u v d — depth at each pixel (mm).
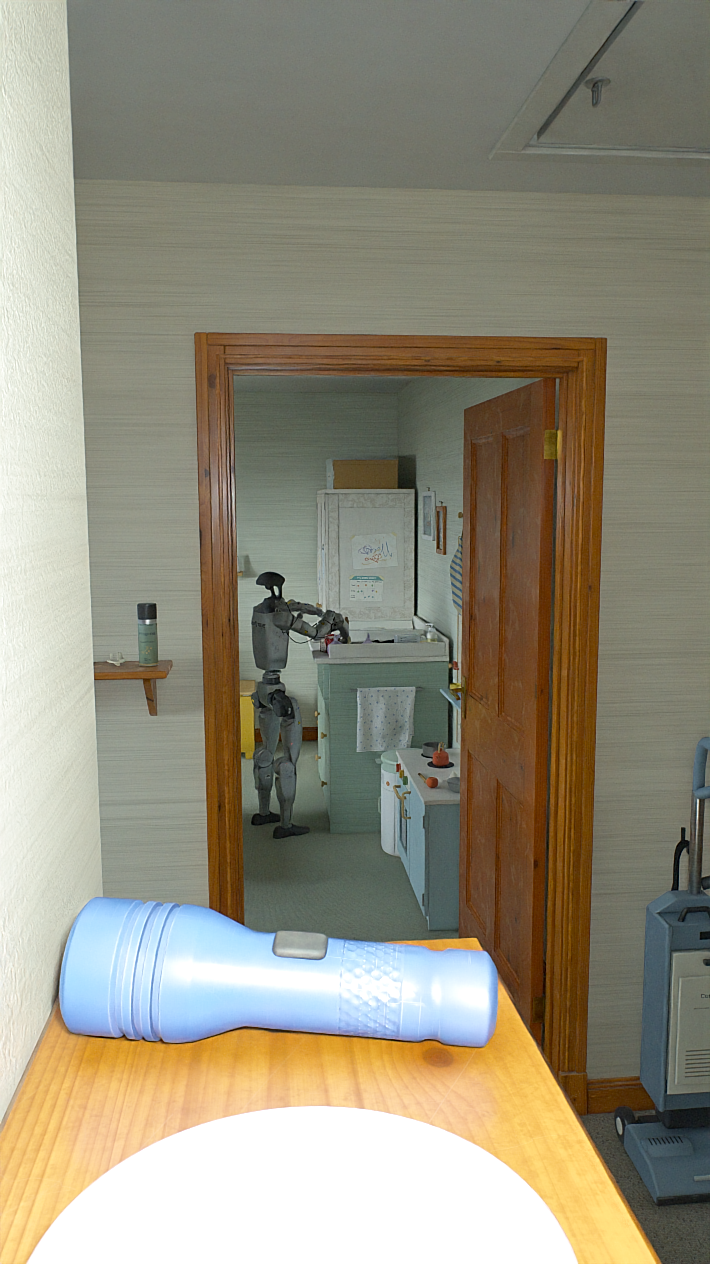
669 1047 2295
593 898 2547
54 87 386
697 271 2359
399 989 305
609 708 2483
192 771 2394
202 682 2368
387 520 5729
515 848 2861
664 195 2324
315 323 2284
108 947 306
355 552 5733
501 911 3026
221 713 2369
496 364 2326
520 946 2791
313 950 309
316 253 2263
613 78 1680
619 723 2491
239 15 1456
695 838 2334
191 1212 216
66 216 406
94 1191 209
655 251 2342
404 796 4137
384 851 4579
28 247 337
